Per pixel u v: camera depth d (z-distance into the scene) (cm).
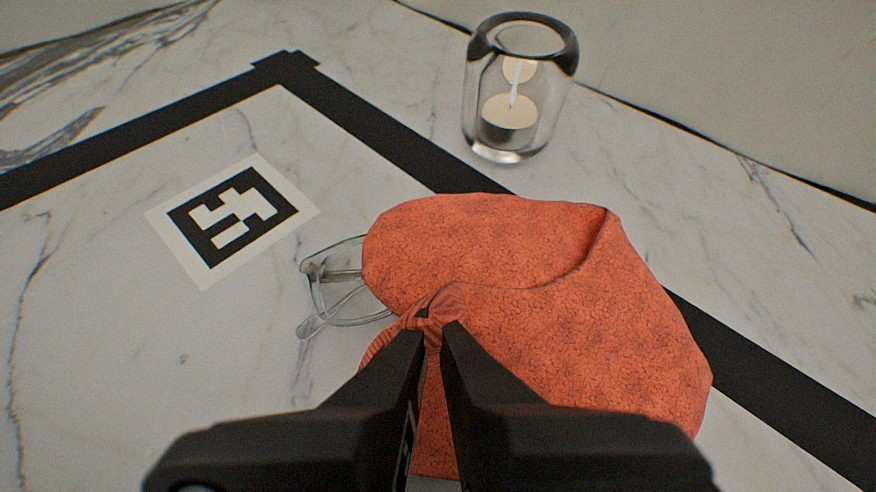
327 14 34.4
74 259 18.2
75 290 17.3
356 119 25.3
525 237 15.6
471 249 15.0
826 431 14.4
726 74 22.1
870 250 19.6
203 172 22.0
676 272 18.5
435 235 15.5
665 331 13.8
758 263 19.0
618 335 13.6
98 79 27.3
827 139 20.6
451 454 12.9
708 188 22.1
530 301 13.3
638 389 13.6
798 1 18.2
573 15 25.4
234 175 21.8
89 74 27.7
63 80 27.1
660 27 22.6
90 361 15.4
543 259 15.0
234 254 18.6
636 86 26.0
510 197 17.2
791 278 18.5
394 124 25.0
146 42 30.6
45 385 14.8
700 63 22.7
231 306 16.9
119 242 18.9
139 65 28.6
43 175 21.5
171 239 19.0
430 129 24.8
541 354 13.6
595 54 26.2
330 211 20.4
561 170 22.7
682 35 22.3
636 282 14.3
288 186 21.4
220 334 16.2
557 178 22.3
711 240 19.8
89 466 13.2
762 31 19.8
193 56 29.5
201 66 28.7
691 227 20.3
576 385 13.8
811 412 14.8
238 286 17.6
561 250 15.7
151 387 14.8
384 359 8.5
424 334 10.2
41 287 17.3
